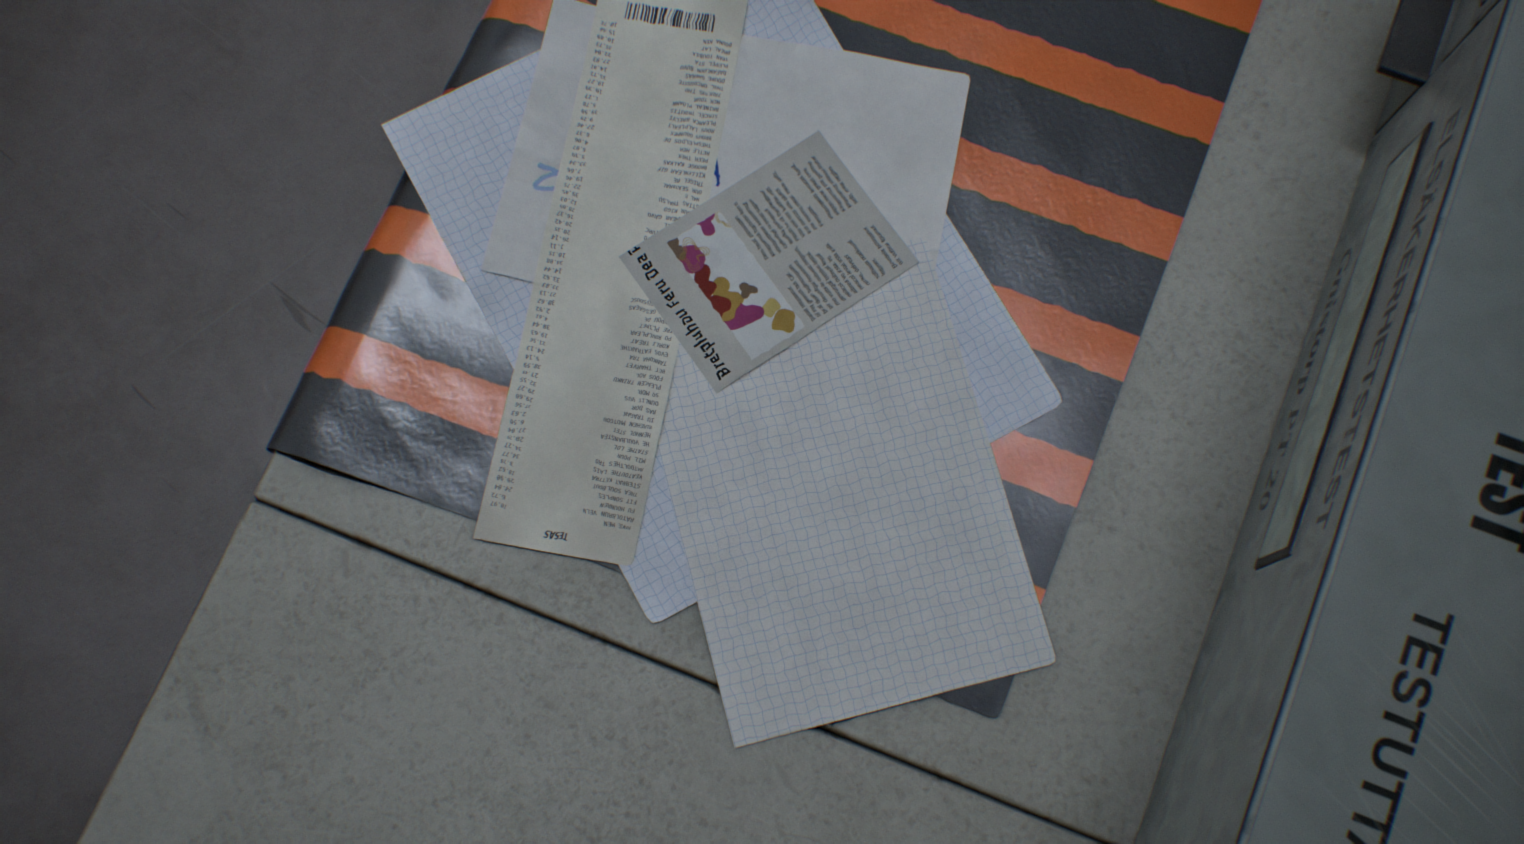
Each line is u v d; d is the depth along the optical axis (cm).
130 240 165.0
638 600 63.9
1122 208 68.0
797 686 62.9
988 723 62.5
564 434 65.7
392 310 66.8
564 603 64.1
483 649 63.6
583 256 67.6
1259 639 54.5
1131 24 70.3
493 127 68.9
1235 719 53.5
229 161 167.2
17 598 155.3
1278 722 48.9
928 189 68.3
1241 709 53.2
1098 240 67.6
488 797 62.1
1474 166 53.3
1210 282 67.1
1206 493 64.7
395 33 170.7
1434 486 50.5
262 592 64.4
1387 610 49.5
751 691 62.9
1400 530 50.1
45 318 162.9
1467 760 48.2
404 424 65.8
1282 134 68.8
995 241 67.7
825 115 69.1
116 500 157.7
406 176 69.3
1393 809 47.9
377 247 68.1
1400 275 54.8
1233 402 65.7
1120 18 70.4
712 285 67.1
